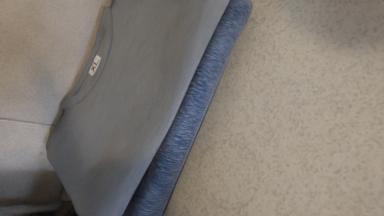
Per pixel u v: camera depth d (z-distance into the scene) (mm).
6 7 239
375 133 159
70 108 290
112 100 241
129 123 216
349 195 160
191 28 184
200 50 185
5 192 303
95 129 245
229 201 208
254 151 204
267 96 208
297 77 196
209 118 238
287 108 196
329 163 171
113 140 222
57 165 264
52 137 299
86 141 246
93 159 230
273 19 219
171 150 202
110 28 274
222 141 224
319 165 174
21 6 247
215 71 206
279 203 184
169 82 196
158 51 212
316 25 196
